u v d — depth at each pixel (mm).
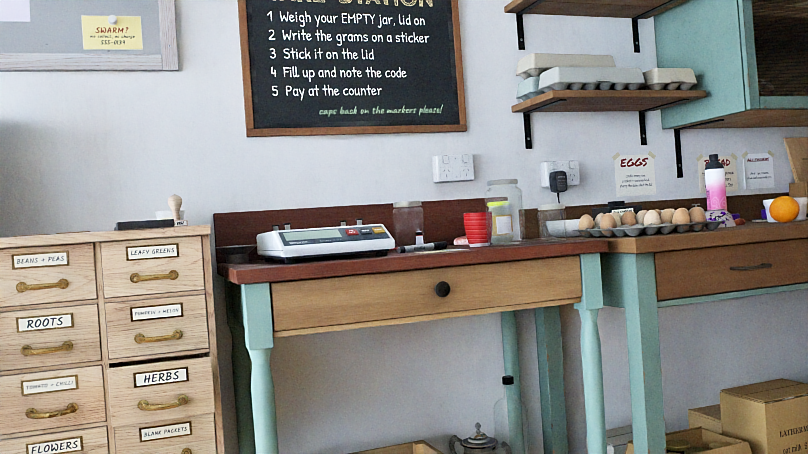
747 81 1949
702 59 2102
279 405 1884
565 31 2191
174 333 1450
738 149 2401
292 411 1895
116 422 1365
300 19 1908
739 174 2400
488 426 2078
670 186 2306
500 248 1552
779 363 2440
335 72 1936
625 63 2260
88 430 1403
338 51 1940
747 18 1950
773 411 1840
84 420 1401
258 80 1869
